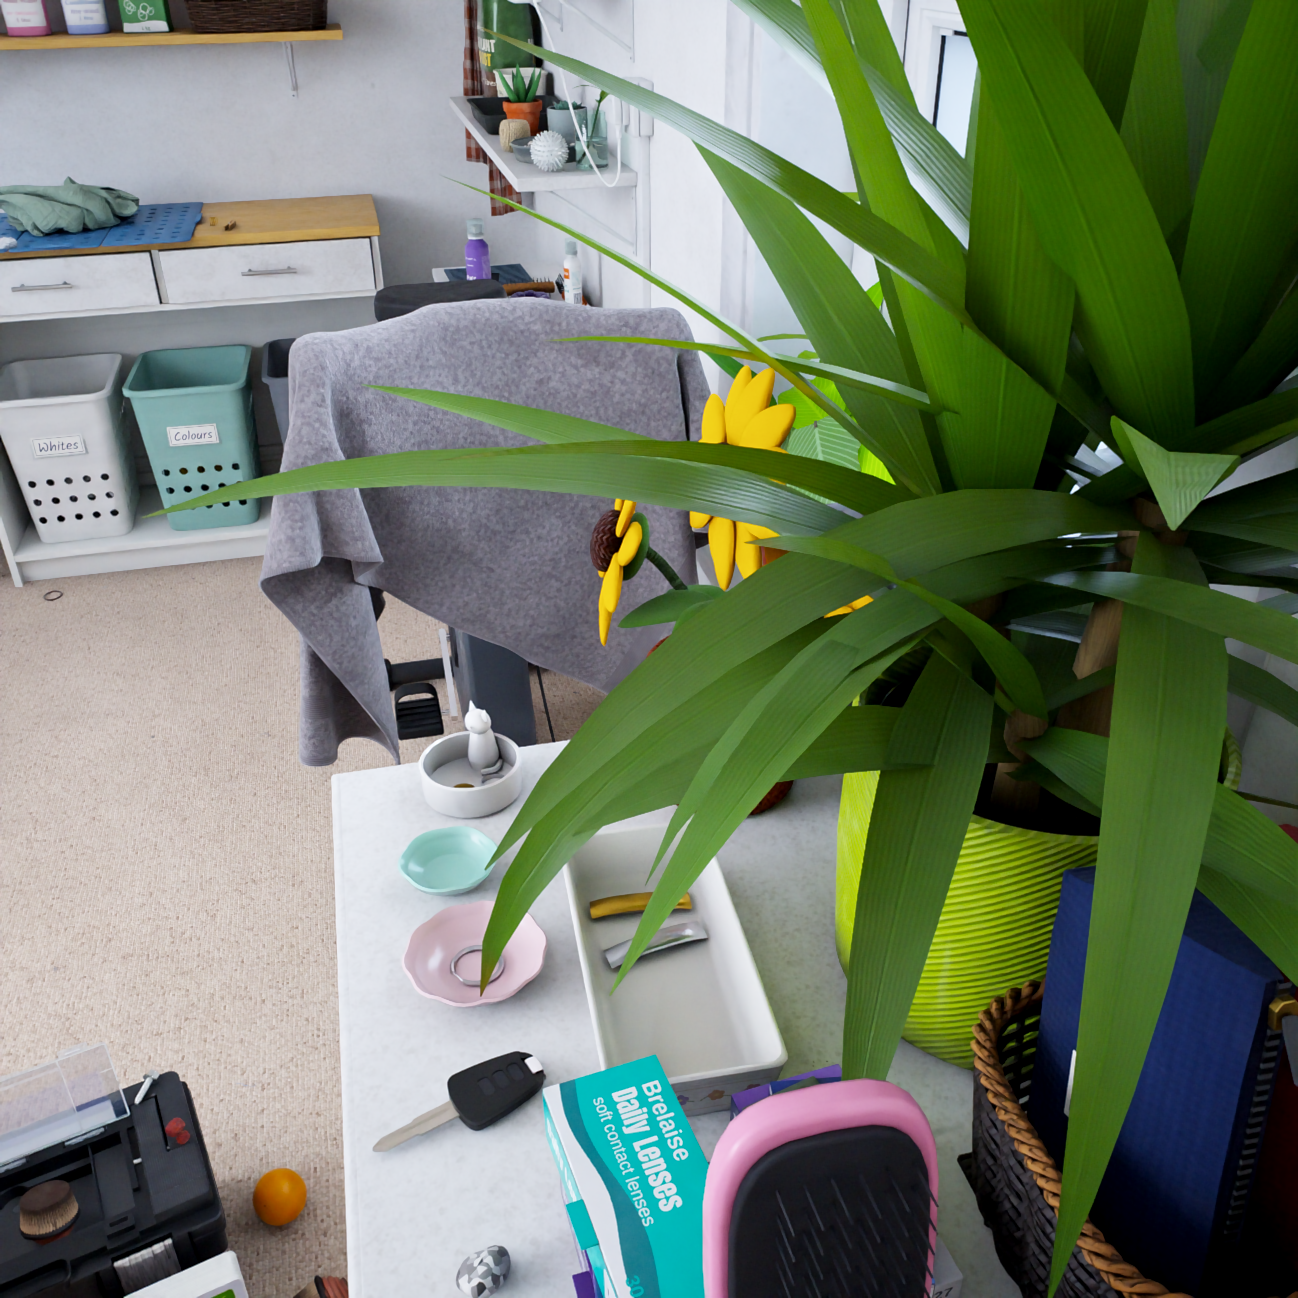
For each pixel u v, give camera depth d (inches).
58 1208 55.73
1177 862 15.91
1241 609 15.25
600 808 22.77
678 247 78.46
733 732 20.18
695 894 30.36
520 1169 24.03
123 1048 74.46
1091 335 18.97
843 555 16.53
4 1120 70.08
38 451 121.21
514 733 82.05
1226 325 19.55
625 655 67.36
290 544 55.76
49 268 111.40
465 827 32.05
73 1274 54.40
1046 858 22.29
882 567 17.68
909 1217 14.59
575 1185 20.64
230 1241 63.50
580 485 22.12
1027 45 13.43
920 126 22.85
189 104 122.67
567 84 107.29
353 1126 25.03
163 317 131.07
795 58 22.67
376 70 125.05
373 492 59.15
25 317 113.71
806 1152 13.83
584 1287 20.90
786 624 17.31
